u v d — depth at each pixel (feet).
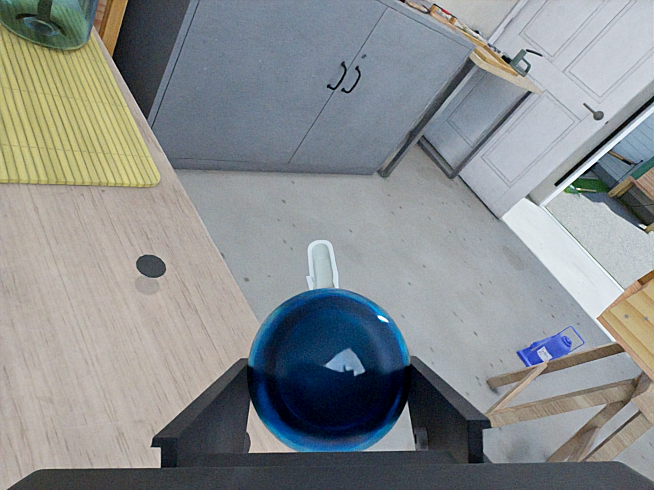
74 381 0.697
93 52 1.289
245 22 4.607
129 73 5.087
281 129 6.270
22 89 1.036
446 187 10.776
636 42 8.931
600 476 0.215
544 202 14.185
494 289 8.535
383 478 0.217
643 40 8.850
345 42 5.601
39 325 0.724
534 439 6.139
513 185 10.863
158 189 1.081
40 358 0.692
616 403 5.317
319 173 7.801
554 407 4.079
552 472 0.221
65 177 0.936
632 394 3.647
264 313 4.993
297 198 6.902
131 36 4.966
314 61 5.573
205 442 0.318
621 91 9.179
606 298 11.825
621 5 9.028
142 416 0.718
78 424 0.661
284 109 5.976
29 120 0.985
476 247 9.384
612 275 13.576
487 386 6.359
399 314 6.353
